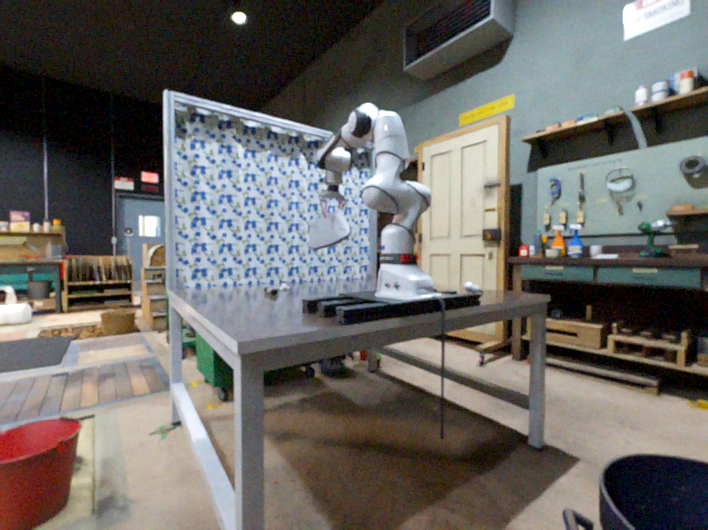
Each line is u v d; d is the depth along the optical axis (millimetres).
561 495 1226
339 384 2268
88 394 2096
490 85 3410
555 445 1548
